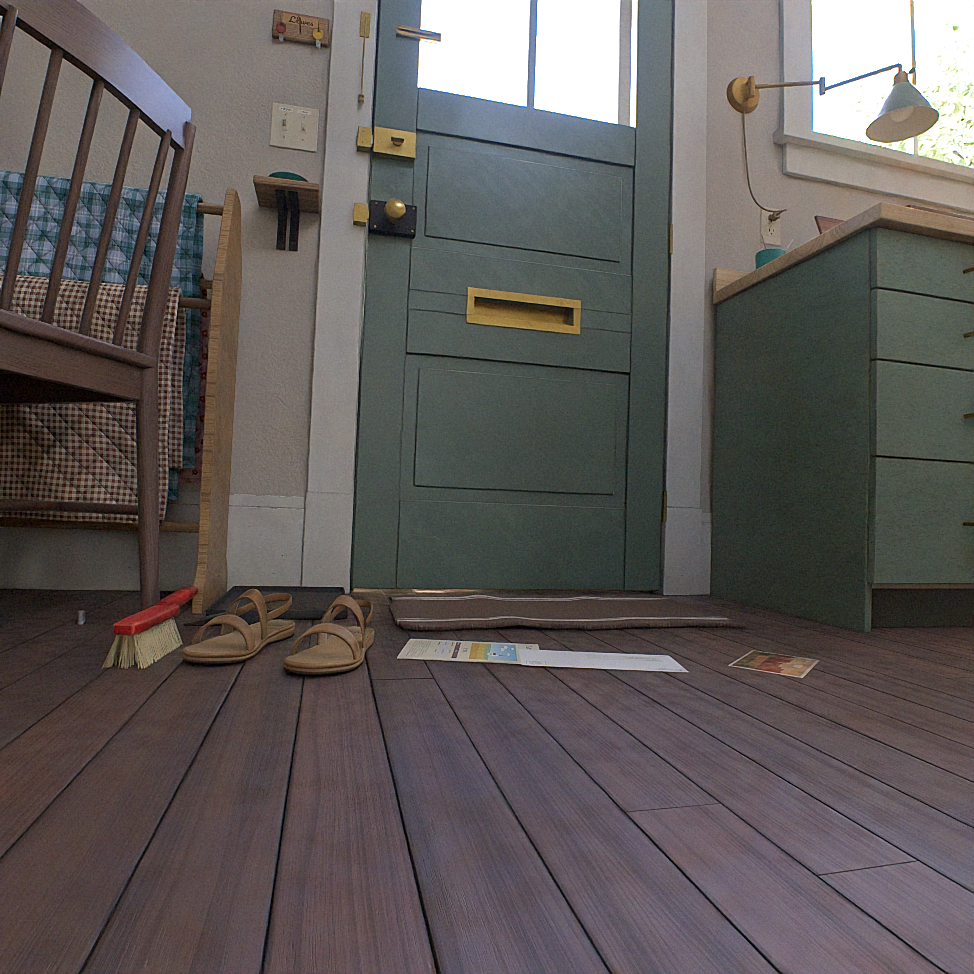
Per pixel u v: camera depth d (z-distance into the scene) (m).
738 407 1.730
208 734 0.600
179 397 1.311
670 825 0.457
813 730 0.674
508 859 0.405
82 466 1.194
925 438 1.310
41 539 1.440
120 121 1.518
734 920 0.348
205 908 0.341
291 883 0.369
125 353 0.984
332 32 1.622
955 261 1.343
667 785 0.526
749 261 1.909
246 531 1.543
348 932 0.328
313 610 1.215
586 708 0.730
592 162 1.790
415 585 1.635
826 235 1.416
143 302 1.234
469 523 1.672
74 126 1.494
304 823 0.440
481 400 1.692
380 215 1.615
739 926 0.343
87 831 0.414
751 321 1.689
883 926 0.344
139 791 0.476
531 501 1.722
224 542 1.451
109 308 1.219
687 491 1.818
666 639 1.152
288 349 1.596
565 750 0.600
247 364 1.573
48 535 1.443
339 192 1.615
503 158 1.725
